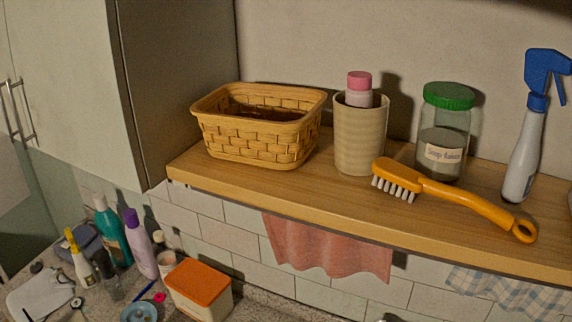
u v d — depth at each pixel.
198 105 0.604
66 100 0.579
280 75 0.711
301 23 0.640
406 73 0.592
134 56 0.500
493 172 0.544
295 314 1.009
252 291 1.053
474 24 0.495
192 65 0.620
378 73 0.616
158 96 0.565
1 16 0.606
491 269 0.403
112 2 0.437
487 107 0.545
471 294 0.604
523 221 0.419
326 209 0.493
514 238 0.410
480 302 0.705
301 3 0.621
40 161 1.541
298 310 0.993
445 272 0.718
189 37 0.595
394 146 0.630
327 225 0.498
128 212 1.055
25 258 1.653
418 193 0.511
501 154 0.566
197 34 0.611
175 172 0.604
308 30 0.640
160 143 0.592
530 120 0.417
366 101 0.514
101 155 0.591
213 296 0.936
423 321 0.810
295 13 0.635
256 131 0.547
